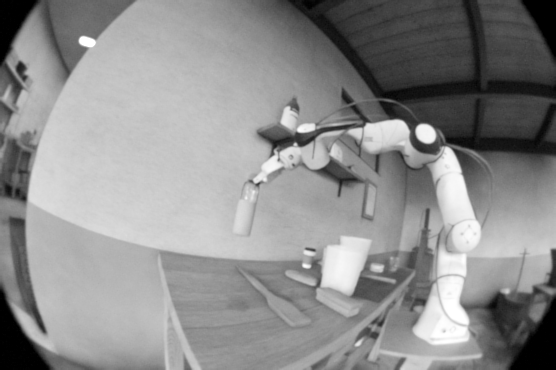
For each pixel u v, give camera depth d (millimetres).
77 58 1340
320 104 1221
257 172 870
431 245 2222
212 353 175
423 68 1414
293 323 309
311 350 225
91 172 409
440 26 809
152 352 424
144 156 549
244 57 828
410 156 515
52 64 902
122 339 354
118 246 457
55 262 245
